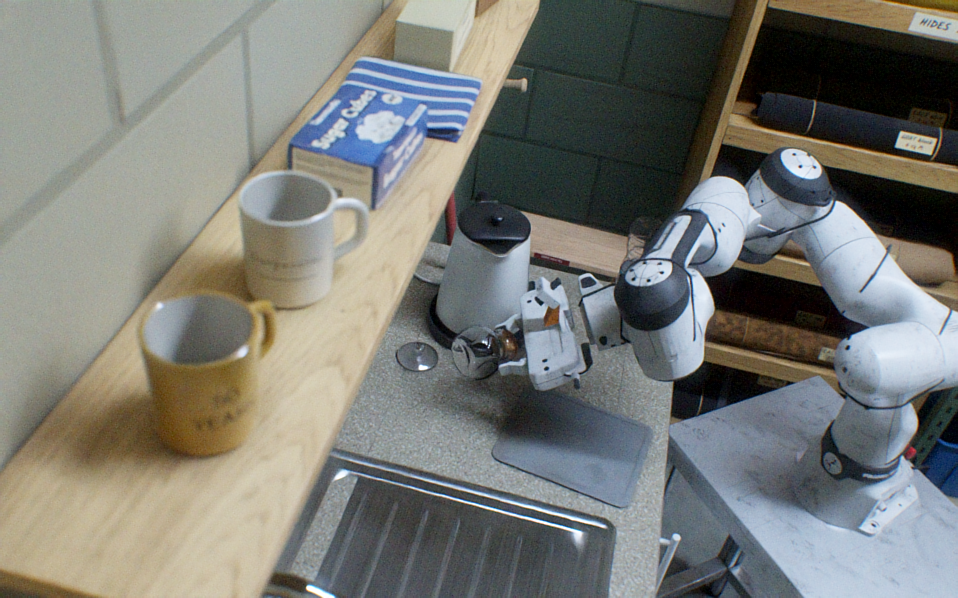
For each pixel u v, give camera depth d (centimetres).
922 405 245.4
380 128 92.2
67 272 64.9
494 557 121.7
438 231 223.6
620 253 226.1
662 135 242.2
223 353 67.6
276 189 77.8
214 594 56.4
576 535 125.3
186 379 59.0
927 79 217.1
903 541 150.3
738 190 143.2
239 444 65.2
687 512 243.5
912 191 235.3
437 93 109.0
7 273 58.1
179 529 59.7
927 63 214.9
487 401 143.3
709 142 200.9
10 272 58.4
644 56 230.0
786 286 258.4
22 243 58.9
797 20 215.9
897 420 135.3
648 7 222.3
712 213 136.6
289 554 118.0
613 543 124.7
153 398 62.0
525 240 141.8
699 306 127.3
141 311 75.4
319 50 106.3
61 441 64.2
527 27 130.7
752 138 193.8
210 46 78.9
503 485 130.8
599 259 223.2
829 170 237.1
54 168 60.4
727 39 214.6
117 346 72.0
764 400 172.8
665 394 148.9
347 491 127.0
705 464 158.7
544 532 125.7
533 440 137.5
